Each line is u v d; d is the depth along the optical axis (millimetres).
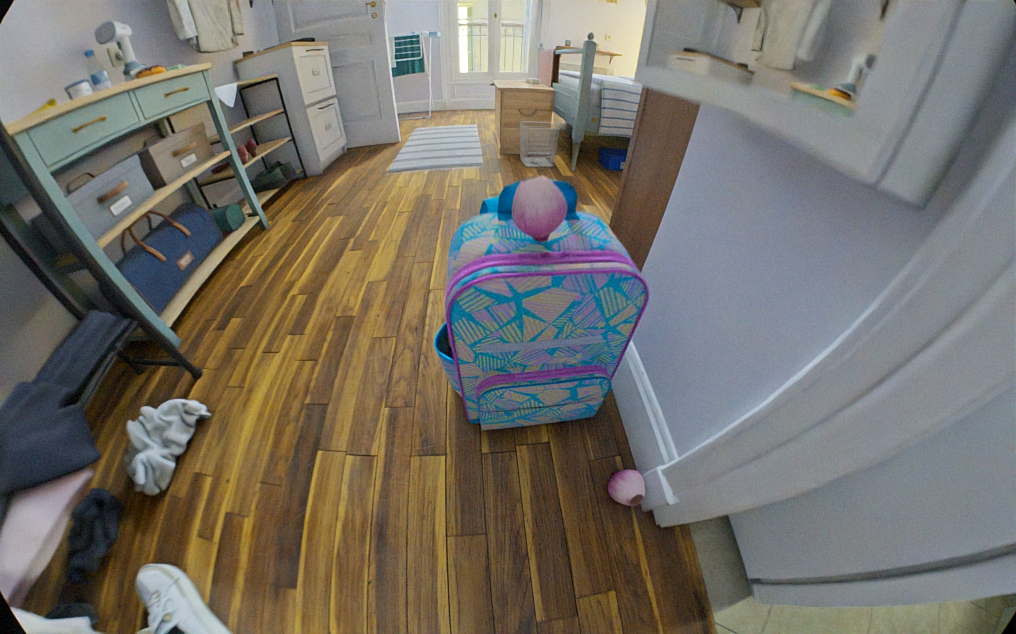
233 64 1009
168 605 186
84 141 269
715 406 343
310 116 1389
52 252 329
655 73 242
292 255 1003
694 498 357
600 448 565
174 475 402
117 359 573
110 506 267
